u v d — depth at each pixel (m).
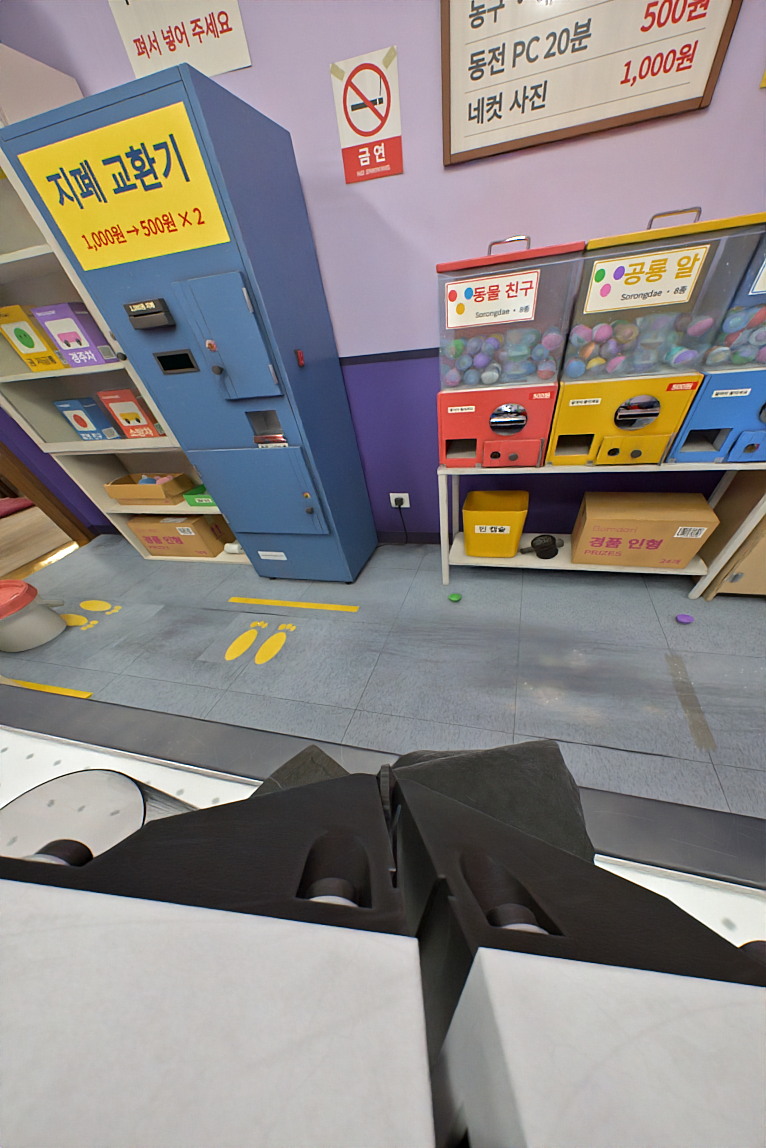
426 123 0.879
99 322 1.122
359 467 1.556
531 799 0.224
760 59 0.733
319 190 1.004
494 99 0.829
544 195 0.928
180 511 1.738
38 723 0.334
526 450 1.081
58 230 0.856
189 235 0.812
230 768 0.280
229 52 0.859
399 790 0.087
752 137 0.802
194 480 1.898
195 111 0.671
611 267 0.793
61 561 2.212
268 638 1.462
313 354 1.116
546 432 1.044
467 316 0.911
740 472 1.270
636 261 0.778
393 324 1.209
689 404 0.920
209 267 0.851
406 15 0.776
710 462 1.015
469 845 0.058
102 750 0.321
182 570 1.973
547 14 0.739
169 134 0.700
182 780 0.297
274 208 0.877
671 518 1.192
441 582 1.646
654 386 0.906
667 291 0.803
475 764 0.244
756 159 0.823
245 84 0.891
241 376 1.019
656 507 1.260
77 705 0.346
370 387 1.377
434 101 0.853
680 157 0.842
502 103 0.831
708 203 0.884
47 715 0.340
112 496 1.816
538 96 0.815
